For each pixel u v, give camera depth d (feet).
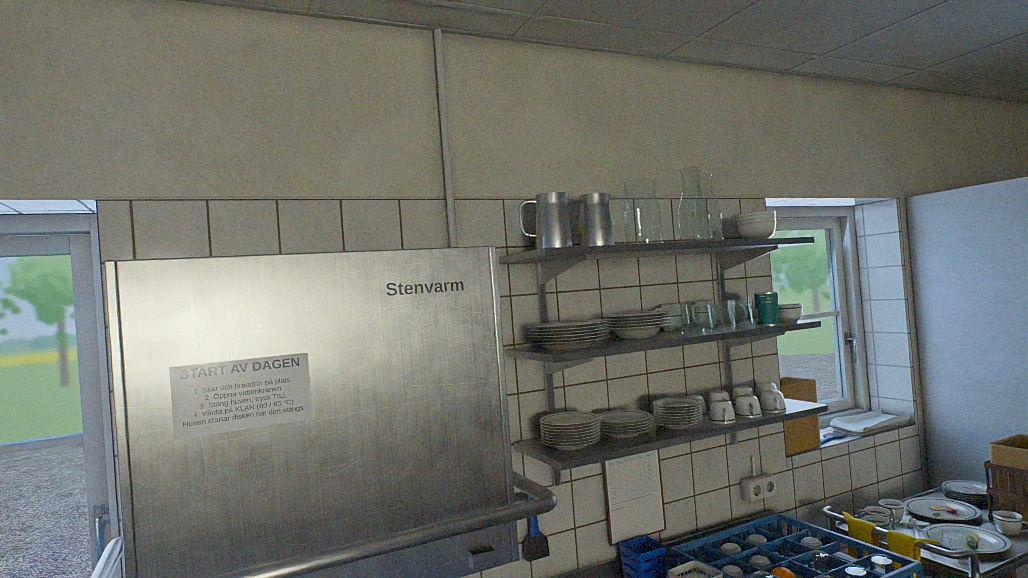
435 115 5.918
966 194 8.235
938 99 9.442
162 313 3.034
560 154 6.500
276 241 5.244
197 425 3.077
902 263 8.882
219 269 3.151
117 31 4.815
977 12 6.530
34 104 4.567
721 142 7.487
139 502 2.958
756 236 6.756
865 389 9.426
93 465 5.284
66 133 4.644
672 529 6.908
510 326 6.155
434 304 3.637
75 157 4.662
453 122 5.994
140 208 4.824
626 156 6.867
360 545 3.067
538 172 6.376
